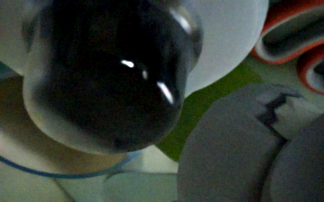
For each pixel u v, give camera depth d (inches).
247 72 18.93
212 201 2.36
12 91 18.03
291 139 3.33
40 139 17.85
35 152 17.64
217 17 7.24
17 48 7.74
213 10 7.19
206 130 3.62
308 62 19.25
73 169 17.50
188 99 18.33
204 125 3.66
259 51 19.05
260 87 3.75
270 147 3.28
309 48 18.87
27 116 18.01
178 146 18.72
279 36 19.31
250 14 7.22
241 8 7.15
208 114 3.71
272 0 18.50
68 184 24.53
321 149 3.07
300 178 2.99
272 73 20.27
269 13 18.38
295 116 3.51
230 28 7.33
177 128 18.48
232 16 7.22
